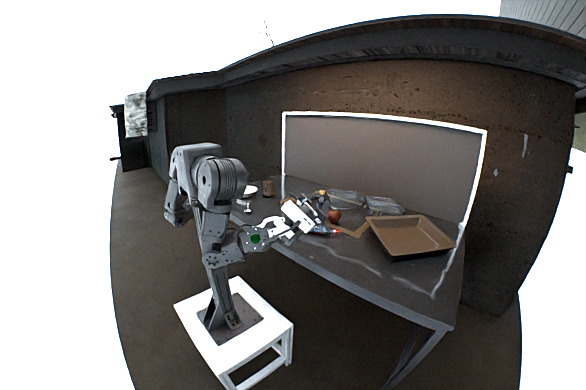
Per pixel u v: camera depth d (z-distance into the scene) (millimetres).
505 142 848
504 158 876
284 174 1885
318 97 1875
